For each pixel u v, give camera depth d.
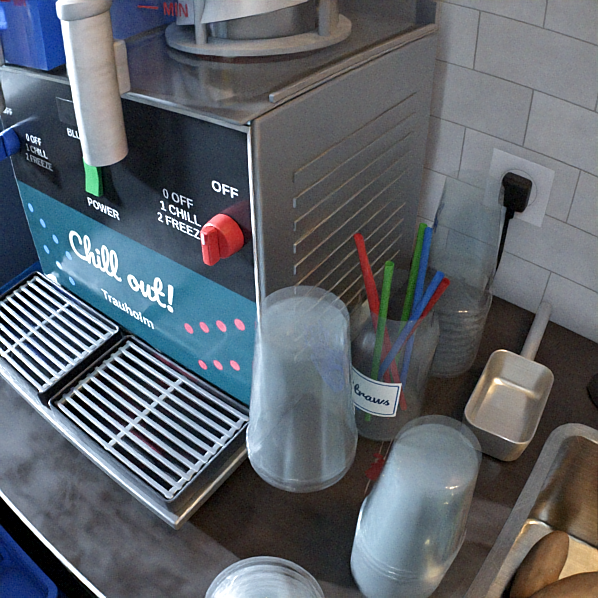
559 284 0.705
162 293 0.565
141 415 0.564
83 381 0.595
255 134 0.377
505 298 0.772
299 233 0.477
